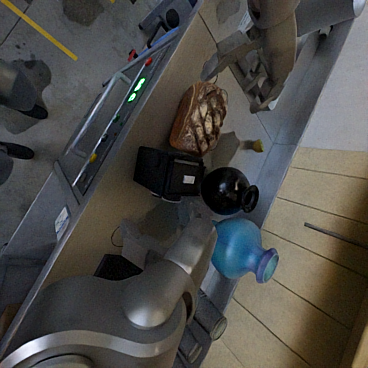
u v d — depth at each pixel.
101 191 0.355
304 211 0.611
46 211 0.956
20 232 0.906
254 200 0.470
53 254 0.347
